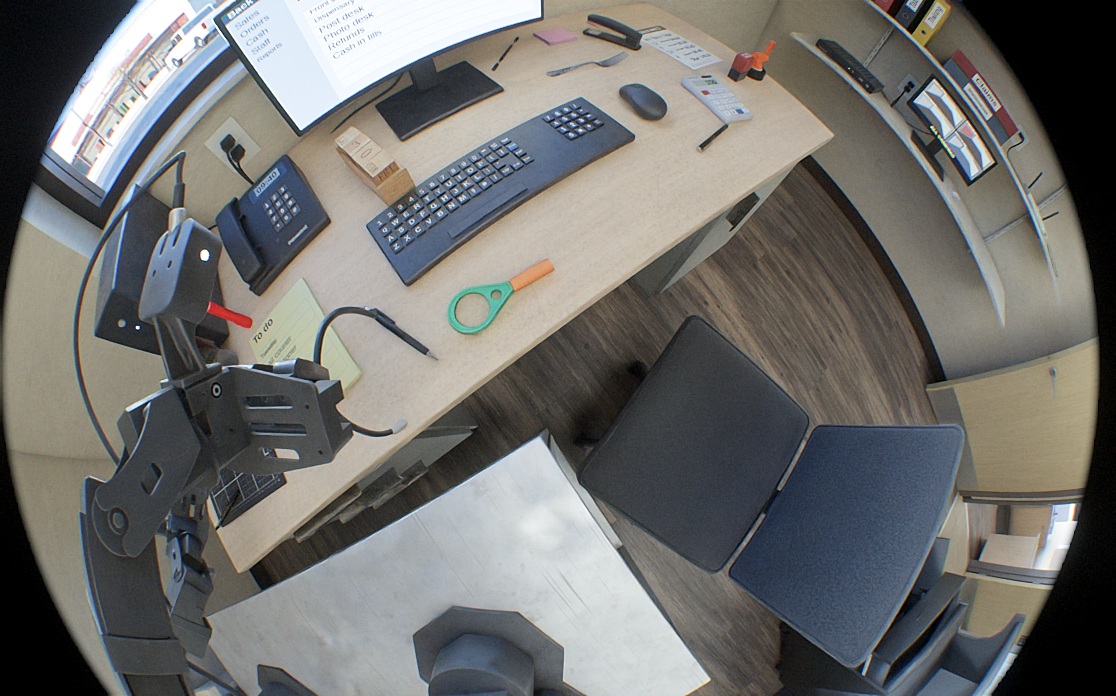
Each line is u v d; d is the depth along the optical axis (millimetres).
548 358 1180
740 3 676
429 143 490
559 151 464
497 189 452
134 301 209
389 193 434
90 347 266
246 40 166
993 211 377
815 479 555
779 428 677
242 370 127
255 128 395
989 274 473
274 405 149
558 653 338
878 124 761
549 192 468
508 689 265
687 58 546
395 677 331
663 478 659
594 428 1140
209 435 108
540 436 406
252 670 304
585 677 337
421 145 490
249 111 352
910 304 1162
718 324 1200
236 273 457
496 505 381
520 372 1172
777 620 987
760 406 690
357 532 1072
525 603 360
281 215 425
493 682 267
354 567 364
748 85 537
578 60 534
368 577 362
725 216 690
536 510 381
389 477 644
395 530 374
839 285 1237
